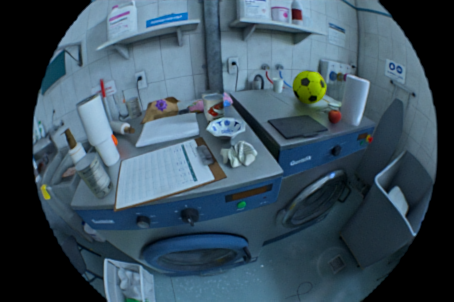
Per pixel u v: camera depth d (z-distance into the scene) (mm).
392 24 508
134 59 819
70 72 617
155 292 716
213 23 765
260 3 682
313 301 621
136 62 836
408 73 649
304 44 1077
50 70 371
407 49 504
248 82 1159
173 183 386
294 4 683
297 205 727
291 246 1103
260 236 661
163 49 854
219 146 527
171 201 363
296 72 1210
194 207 398
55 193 486
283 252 1066
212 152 501
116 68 800
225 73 1075
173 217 401
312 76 723
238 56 1027
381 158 1126
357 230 788
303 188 750
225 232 554
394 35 588
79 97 767
